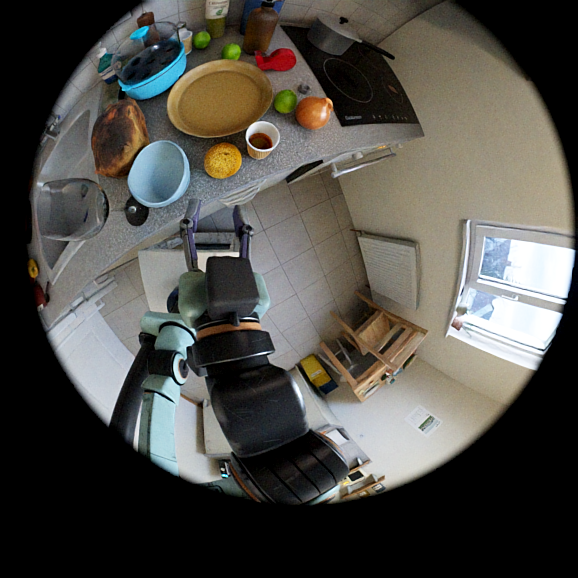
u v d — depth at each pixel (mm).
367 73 397
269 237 1243
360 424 747
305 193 1327
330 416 835
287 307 1358
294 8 184
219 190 281
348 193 1405
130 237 208
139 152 172
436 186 650
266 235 1235
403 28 230
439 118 448
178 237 678
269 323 1303
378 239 1193
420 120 545
